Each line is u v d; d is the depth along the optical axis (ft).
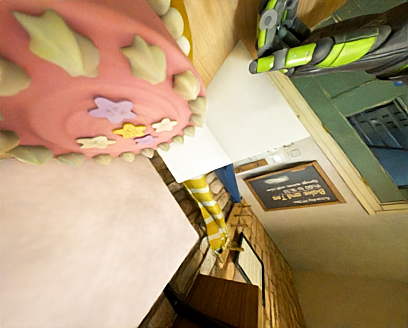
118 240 0.766
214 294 1.189
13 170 0.603
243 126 0.698
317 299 3.315
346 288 3.315
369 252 3.202
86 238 0.667
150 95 0.241
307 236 3.796
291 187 3.611
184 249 1.076
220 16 0.419
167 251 0.956
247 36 0.528
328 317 2.938
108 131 0.311
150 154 0.536
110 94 0.208
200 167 0.915
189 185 1.976
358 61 0.383
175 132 0.477
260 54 0.414
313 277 3.837
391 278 3.135
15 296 0.453
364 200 2.940
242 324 0.904
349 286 3.332
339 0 0.523
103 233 0.730
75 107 0.208
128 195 0.959
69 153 0.336
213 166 0.907
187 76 0.215
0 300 0.431
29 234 0.543
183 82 0.213
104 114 0.238
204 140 0.913
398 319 2.563
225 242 1.861
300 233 3.867
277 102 0.531
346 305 3.018
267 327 1.968
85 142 0.306
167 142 0.556
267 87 0.532
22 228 0.538
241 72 0.579
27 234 0.539
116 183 0.939
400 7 0.333
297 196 3.601
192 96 0.233
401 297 2.827
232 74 0.612
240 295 1.097
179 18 0.258
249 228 3.466
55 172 0.714
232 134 0.778
